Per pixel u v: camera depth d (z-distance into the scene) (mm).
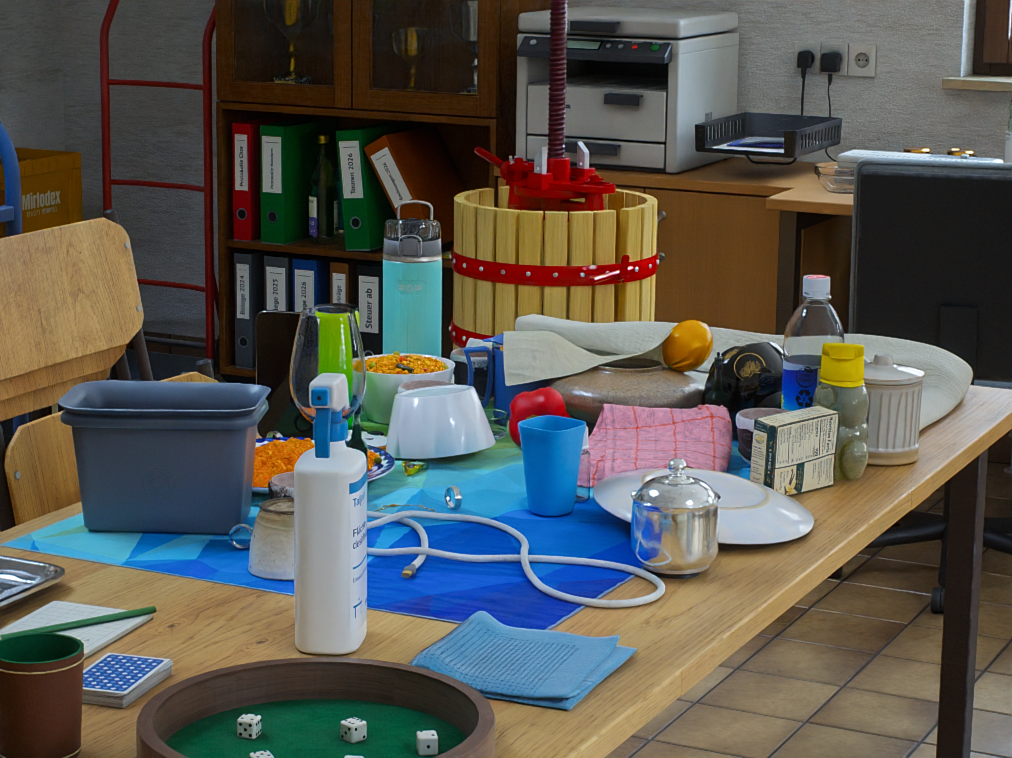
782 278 5133
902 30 5726
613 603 2222
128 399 2517
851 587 4785
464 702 1878
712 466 2677
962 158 5218
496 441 2868
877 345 3186
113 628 2134
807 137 5466
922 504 5424
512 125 5978
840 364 2682
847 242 5748
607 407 2813
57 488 2673
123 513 2443
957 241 4451
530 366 2917
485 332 4630
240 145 6262
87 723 1911
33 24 6726
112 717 1925
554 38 4642
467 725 1869
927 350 3161
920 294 4498
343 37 6043
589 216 4536
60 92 6873
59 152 6526
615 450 2707
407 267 3016
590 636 2144
